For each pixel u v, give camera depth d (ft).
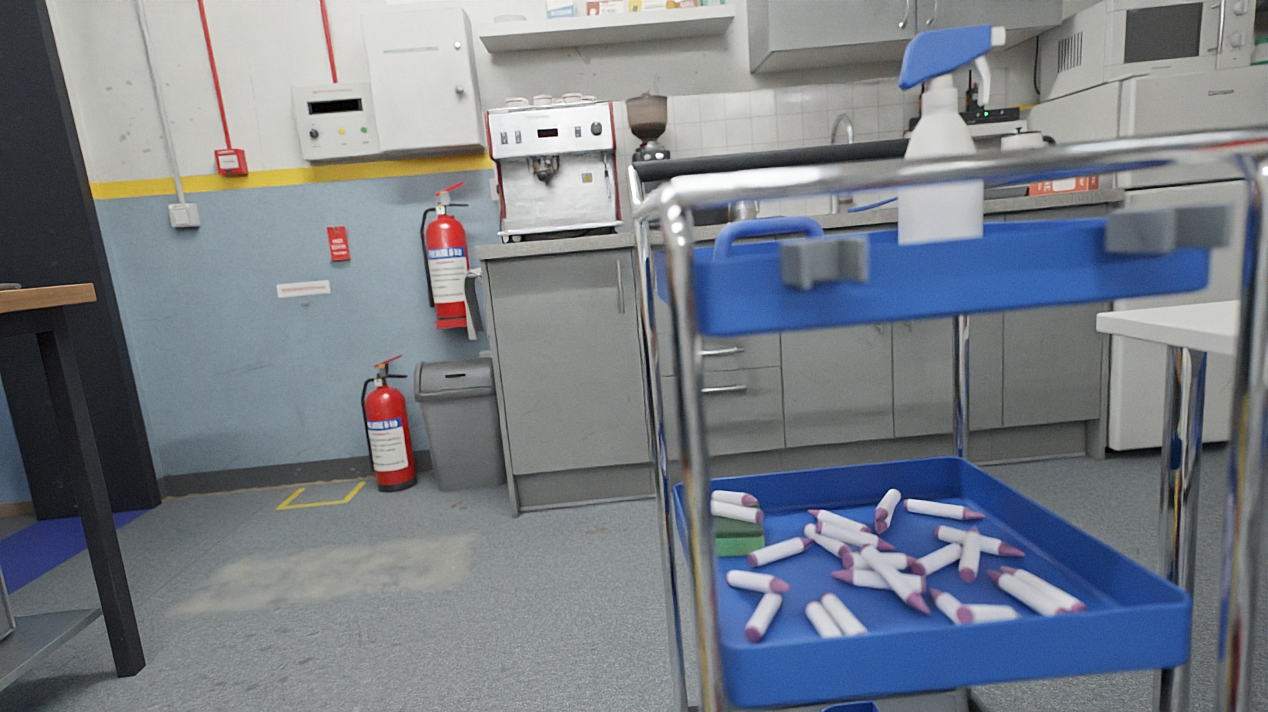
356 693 4.782
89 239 8.348
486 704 4.537
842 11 7.596
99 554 5.076
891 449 7.829
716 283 1.693
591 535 6.942
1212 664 4.353
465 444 8.431
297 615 5.910
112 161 8.524
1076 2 8.706
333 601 6.090
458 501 8.211
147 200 8.619
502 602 5.801
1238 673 1.852
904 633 1.880
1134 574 2.132
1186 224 1.583
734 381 7.389
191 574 6.912
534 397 7.322
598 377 7.315
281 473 9.296
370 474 9.354
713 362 7.343
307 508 8.447
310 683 4.946
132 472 8.861
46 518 8.915
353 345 9.041
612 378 7.324
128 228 8.667
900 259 1.701
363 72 8.470
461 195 8.772
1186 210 1.580
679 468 7.756
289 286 8.865
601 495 7.770
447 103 8.103
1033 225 2.449
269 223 8.729
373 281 8.910
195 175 8.593
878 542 2.681
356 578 6.483
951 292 1.721
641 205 2.318
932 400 7.525
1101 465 7.608
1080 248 1.716
